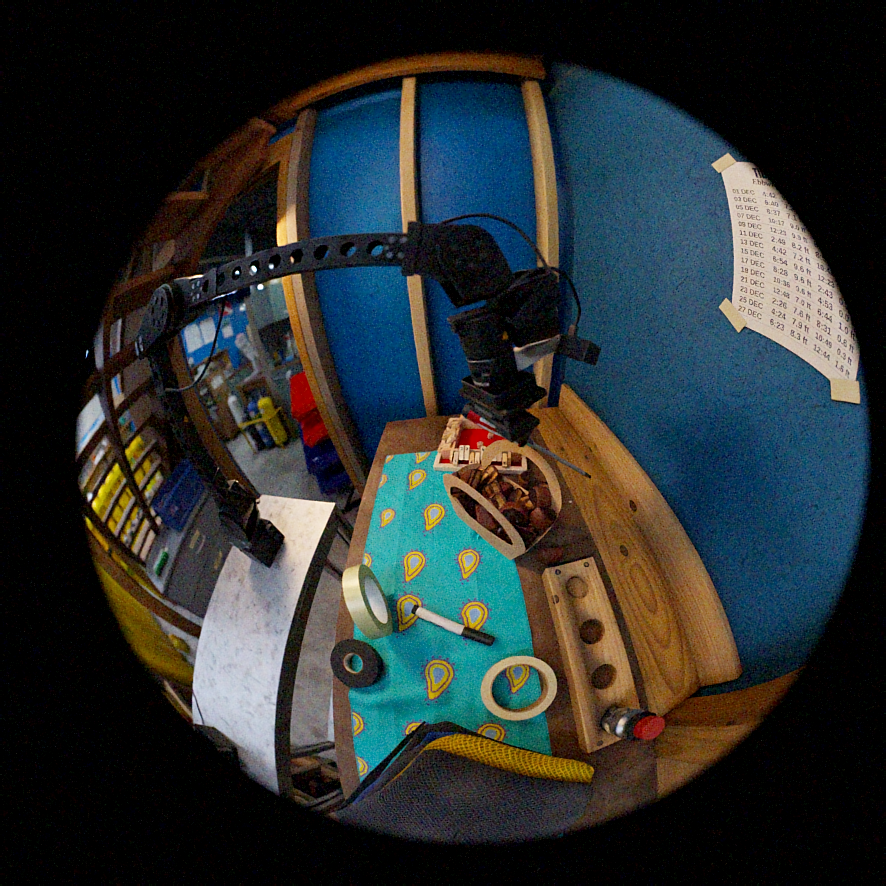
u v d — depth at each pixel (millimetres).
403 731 141
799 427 68
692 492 273
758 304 86
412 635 272
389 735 131
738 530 166
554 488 363
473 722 162
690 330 230
